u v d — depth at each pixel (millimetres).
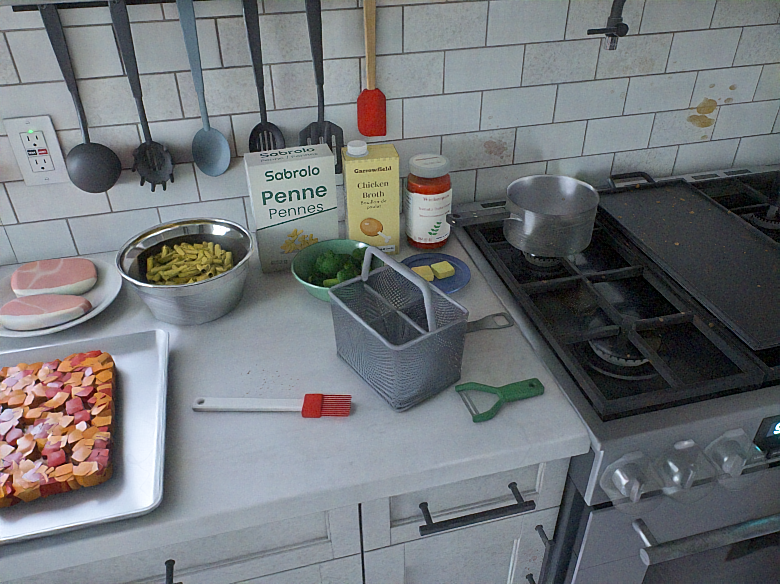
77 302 997
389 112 1168
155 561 800
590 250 1210
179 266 1011
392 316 862
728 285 1016
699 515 937
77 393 841
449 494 875
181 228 1090
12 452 760
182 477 759
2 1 700
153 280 988
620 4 1086
